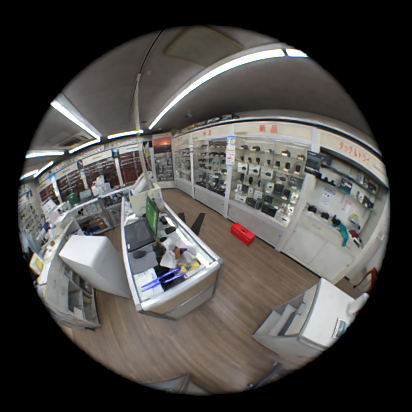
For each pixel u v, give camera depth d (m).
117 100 0.641
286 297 0.884
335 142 0.433
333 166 0.728
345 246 0.545
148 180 0.951
